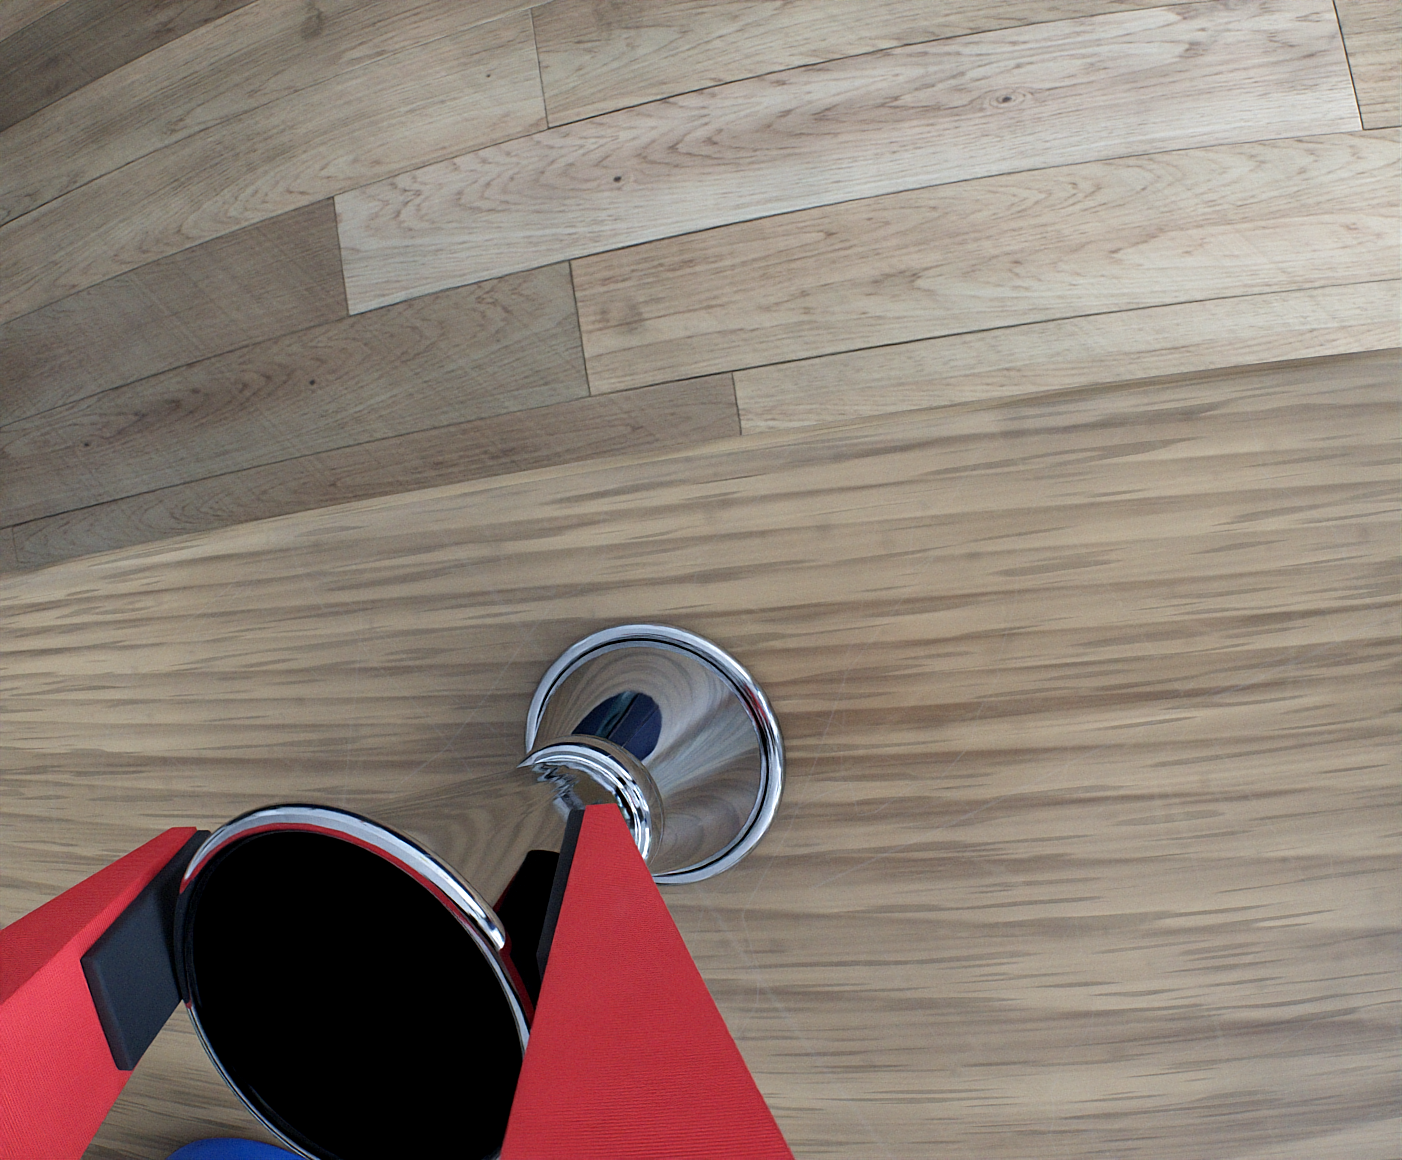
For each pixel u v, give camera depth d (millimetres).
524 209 1293
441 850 106
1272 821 162
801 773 185
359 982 129
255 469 1462
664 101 1224
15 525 1635
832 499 177
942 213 1153
